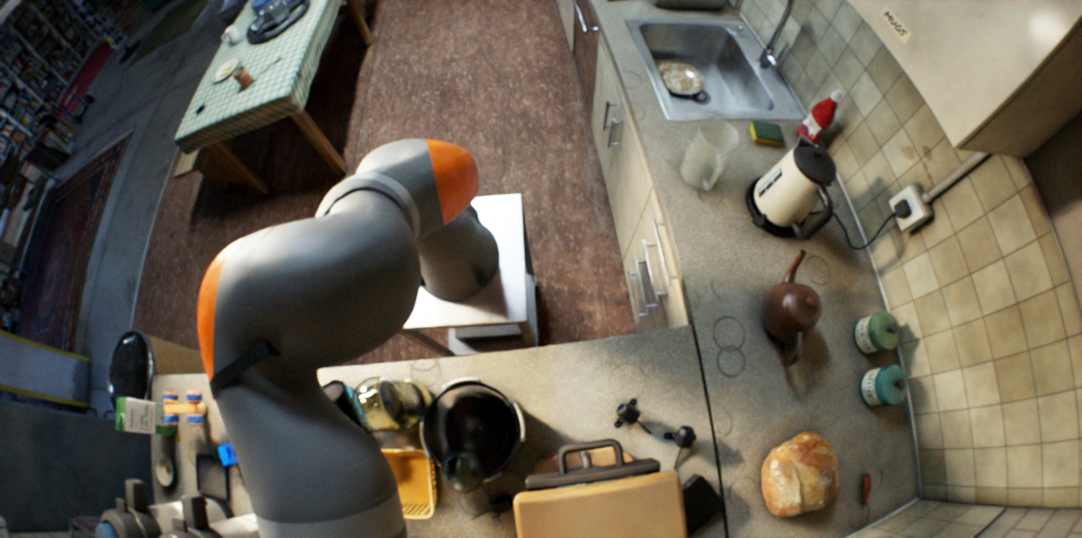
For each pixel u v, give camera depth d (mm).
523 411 793
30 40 2393
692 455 743
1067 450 236
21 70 2421
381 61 2482
